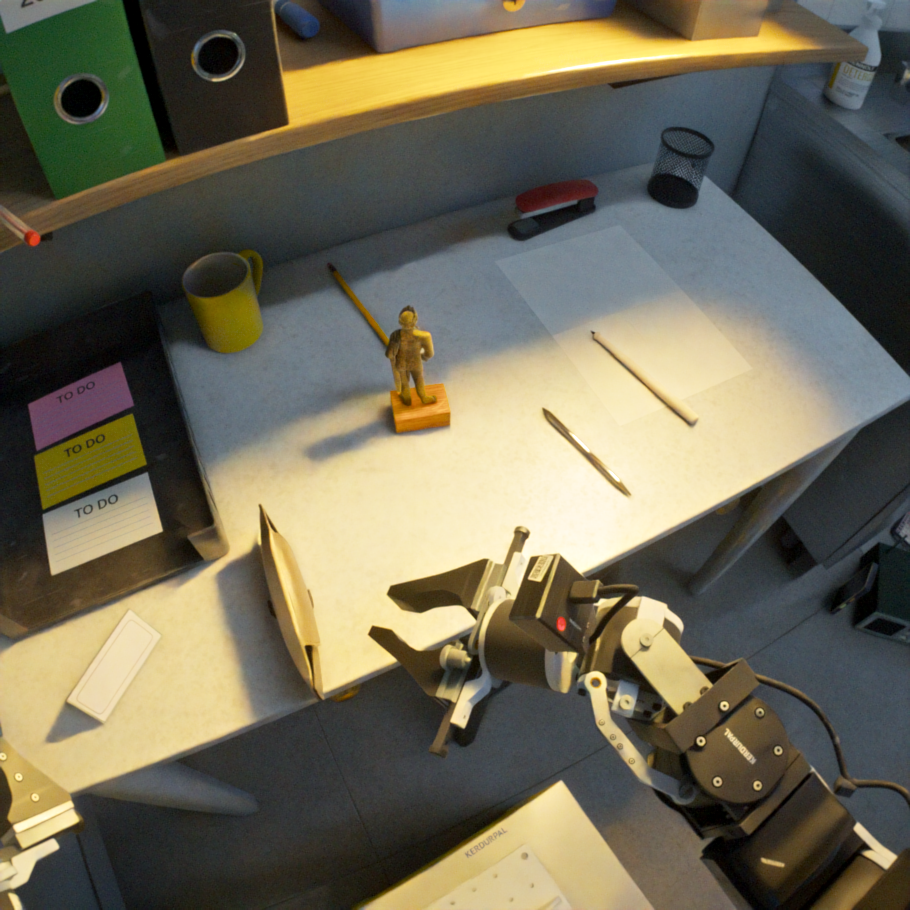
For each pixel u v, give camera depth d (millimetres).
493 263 866
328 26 509
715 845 360
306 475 684
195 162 400
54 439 693
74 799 1067
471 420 726
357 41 490
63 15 285
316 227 848
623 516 666
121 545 627
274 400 736
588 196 900
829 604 1404
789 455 712
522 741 1247
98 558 620
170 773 752
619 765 1221
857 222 945
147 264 766
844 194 946
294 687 566
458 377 759
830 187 966
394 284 840
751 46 528
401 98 435
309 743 1233
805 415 744
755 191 1126
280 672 572
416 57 473
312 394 741
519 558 483
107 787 608
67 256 699
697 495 681
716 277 869
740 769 322
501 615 430
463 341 789
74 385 735
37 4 272
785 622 1382
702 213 949
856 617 1386
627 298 838
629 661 369
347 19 494
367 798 1180
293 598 538
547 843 740
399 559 636
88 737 528
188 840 1115
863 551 1478
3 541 624
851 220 954
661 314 824
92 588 603
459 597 480
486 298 830
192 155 396
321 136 429
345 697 629
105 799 1143
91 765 515
